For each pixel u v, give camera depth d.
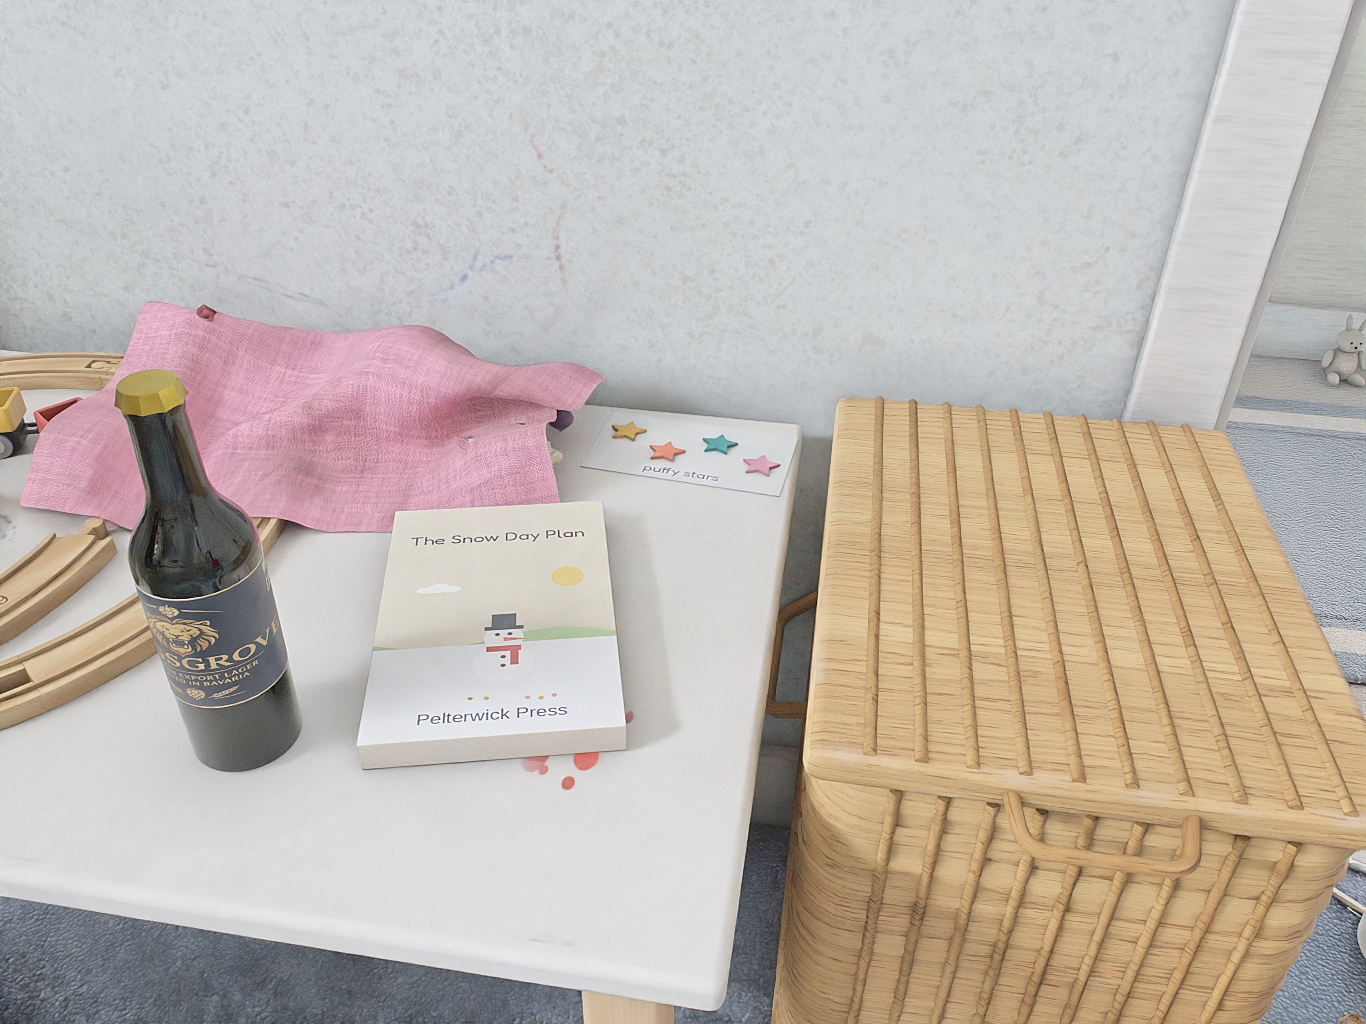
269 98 0.771
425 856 0.496
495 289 0.826
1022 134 0.706
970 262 0.758
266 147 0.792
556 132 0.753
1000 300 0.770
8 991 0.927
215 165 0.806
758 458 0.774
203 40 0.755
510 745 0.538
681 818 0.516
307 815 0.513
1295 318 1.929
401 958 0.468
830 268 0.776
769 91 0.716
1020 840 0.484
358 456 0.762
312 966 0.953
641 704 0.577
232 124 0.786
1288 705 0.536
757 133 0.732
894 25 0.682
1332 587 1.408
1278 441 1.710
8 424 0.748
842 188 0.743
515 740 0.537
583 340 0.839
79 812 0.512
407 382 0.737
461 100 0.751
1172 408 0.779
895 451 0.726
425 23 0.726
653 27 0.705
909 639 0.572
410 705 0.549
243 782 0.529
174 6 0.745
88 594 0.643
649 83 0.725
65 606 0.634
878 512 0.665
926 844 0.538
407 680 0.563
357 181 0.795
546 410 0.764
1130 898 0.536
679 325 0.819
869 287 0.779
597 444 0.791
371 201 0.802
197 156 0.804
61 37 0.770
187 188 0.820
